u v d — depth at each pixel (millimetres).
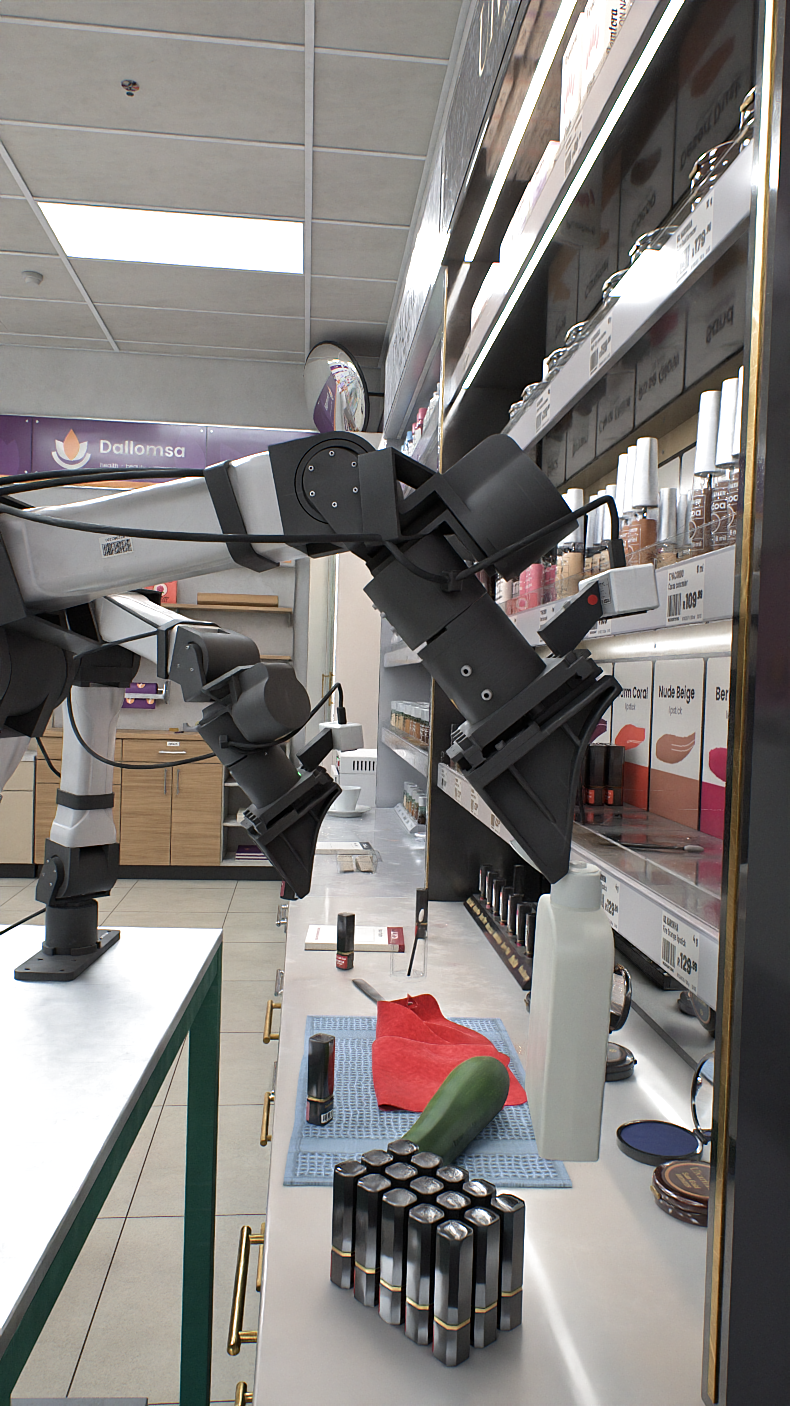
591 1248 671
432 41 3164
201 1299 1376
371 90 3437
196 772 6001
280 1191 733
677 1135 829
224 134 3746
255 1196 2402
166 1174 2494
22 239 4719
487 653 559
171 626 1027
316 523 560
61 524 513
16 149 3903
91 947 1222
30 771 5904
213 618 6379
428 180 3969
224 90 3466
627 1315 601
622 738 1232
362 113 3577
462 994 1210
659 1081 961
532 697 552
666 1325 593
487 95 1270
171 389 6340
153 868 6063
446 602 557
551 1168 774
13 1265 595
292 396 6416
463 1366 552
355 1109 870
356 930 1458
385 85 3405
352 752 3151
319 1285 621
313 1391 529
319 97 3488
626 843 872
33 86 3479
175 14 3078
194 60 3303
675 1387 541
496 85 1212
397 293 5199
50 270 5066
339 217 4387
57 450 6265
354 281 5080
